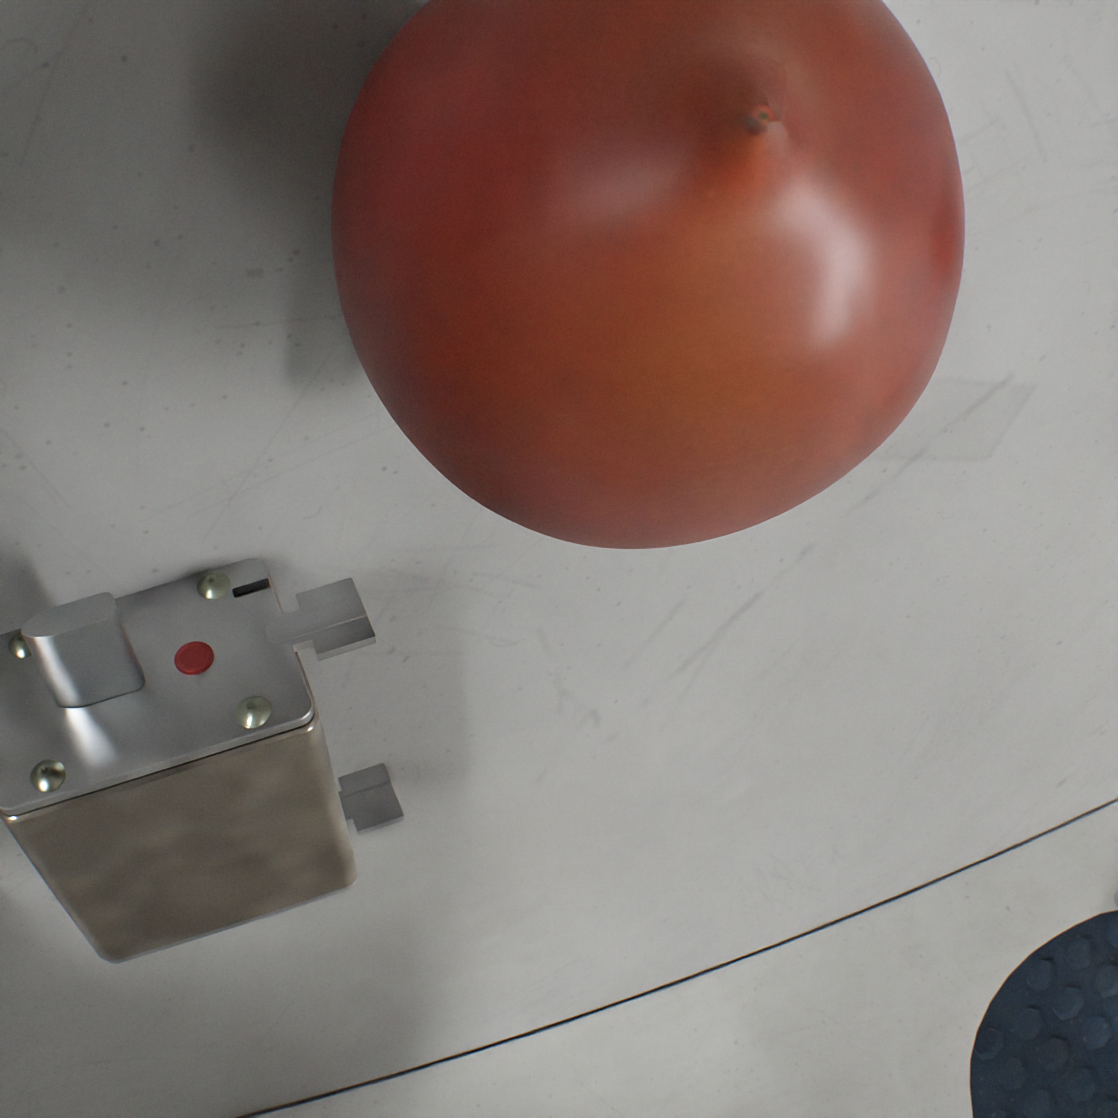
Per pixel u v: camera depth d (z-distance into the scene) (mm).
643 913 330
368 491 172
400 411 101
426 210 83
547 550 198
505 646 212
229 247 135
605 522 100
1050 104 170
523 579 201
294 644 162
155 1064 283
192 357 143
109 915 169
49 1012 243
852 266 80
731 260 77
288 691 157
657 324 80
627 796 273
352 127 96
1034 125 172
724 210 75
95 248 127
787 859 346
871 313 83
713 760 278
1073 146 179
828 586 243
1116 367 231
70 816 148
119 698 155
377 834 241
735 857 328
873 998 394
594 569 207
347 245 95
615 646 227
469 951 302
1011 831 430
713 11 76
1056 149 178
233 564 171
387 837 244
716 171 74
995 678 316
